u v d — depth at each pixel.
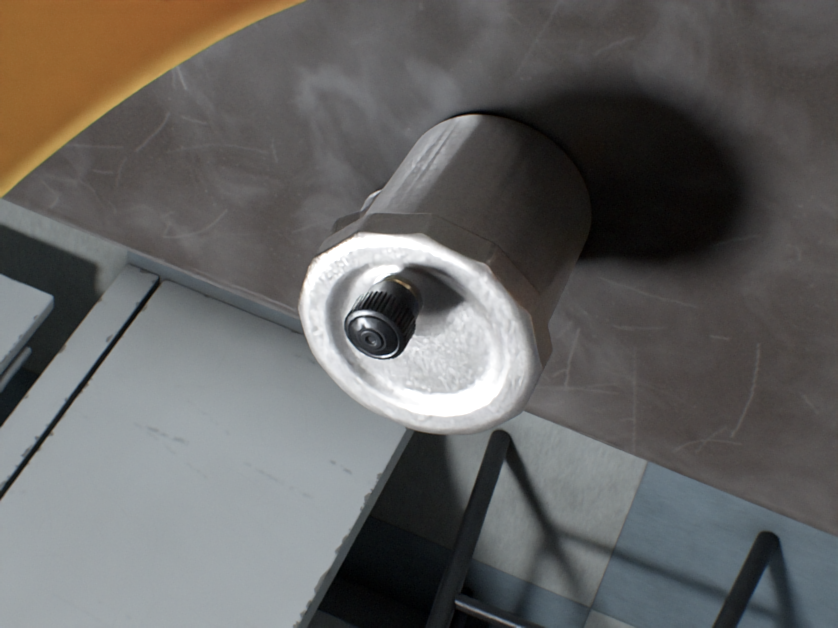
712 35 0.372
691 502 1.796
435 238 0.365
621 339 0.443
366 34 0.408
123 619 1.588
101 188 0.481
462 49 0.400
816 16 0.359
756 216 0.400
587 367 0.454
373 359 0.393
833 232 0.394
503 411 0.386
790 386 0.431
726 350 0.431
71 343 1.801
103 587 1.608
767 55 0.370
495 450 1.816
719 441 0.453
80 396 1.756
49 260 1.941
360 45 0.411
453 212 0.378
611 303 0.436
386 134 0.427
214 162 0.457
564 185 0.402
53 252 1.929
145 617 1.593
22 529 1.638
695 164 0.396
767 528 1.777
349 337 0.368
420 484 1.950
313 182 0.448
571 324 0.446
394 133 0.426
